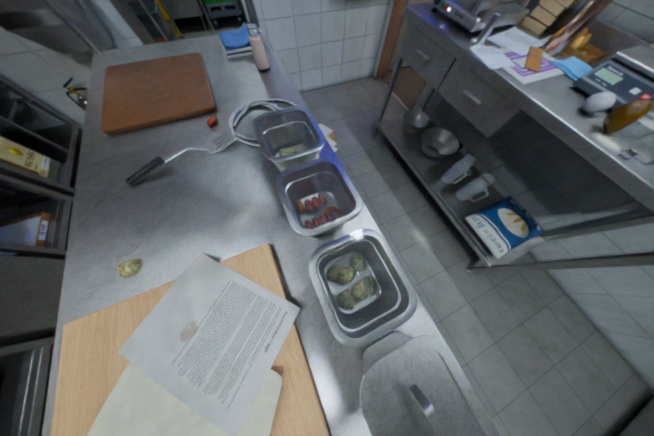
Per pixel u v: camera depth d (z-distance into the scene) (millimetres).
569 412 953
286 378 265
